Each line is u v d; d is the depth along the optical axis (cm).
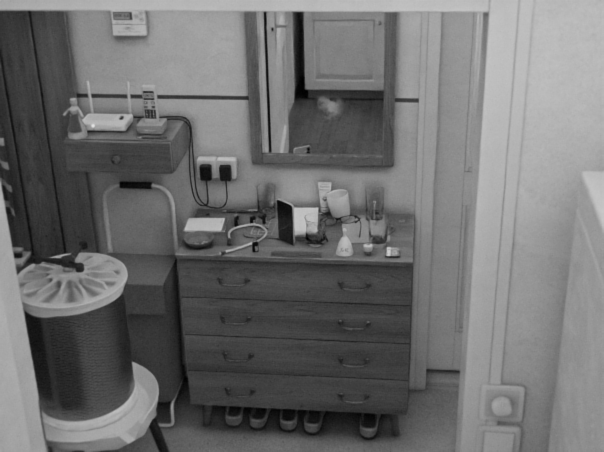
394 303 330.2
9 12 334.1
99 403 304.9
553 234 161.1
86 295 289.1
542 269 164.2
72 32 338.1
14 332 193.3
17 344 195.0
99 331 294.9
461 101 347.2
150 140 327.3
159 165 329.0
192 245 331.2
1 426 177.7
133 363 338.5
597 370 130.2
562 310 167.3
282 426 365.5
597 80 148.6
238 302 337.2
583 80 148.8
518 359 172.9
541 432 179.4
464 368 177.8
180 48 336.3
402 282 326.2
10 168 361.6
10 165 361.1
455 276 379.5
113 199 366.2
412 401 382.1
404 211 354.6
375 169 348.4
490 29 146.6
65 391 300.8
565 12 144.5
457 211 366.8
